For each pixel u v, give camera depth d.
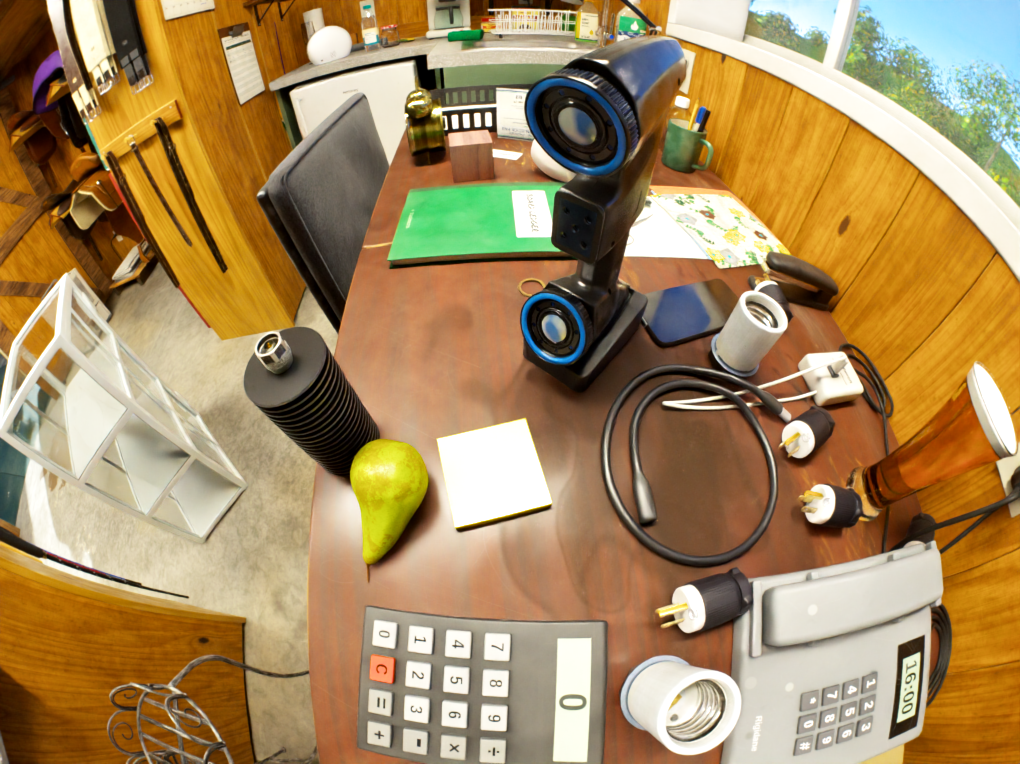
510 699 0.193
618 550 0.265
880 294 0.322
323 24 0.994
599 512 0.282
